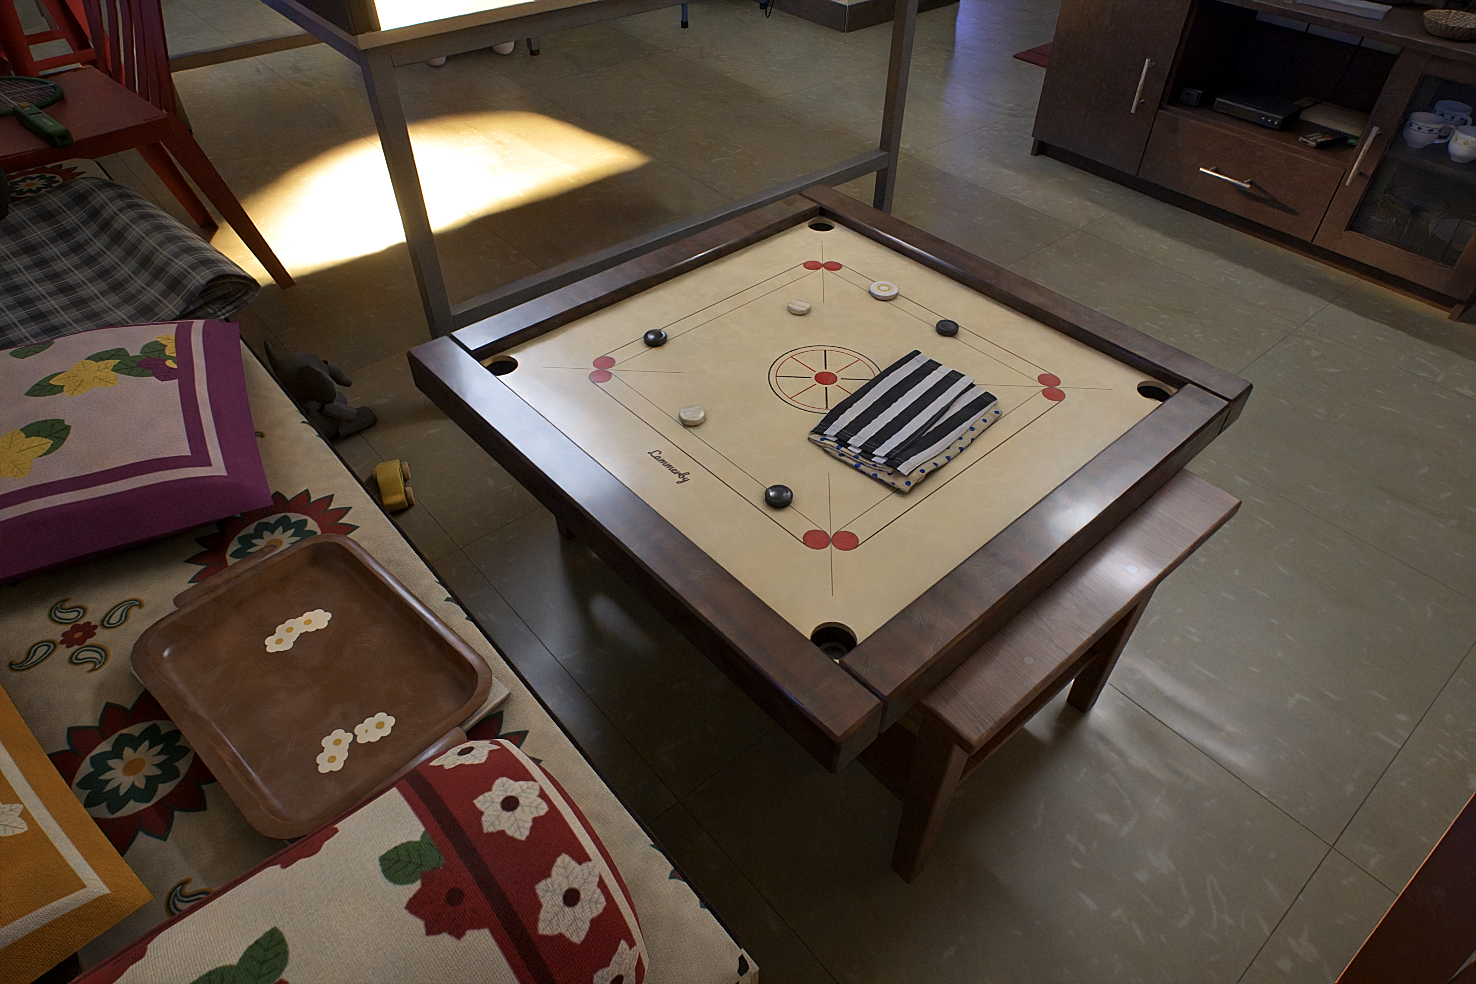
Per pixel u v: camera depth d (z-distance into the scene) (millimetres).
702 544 949
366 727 772
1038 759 1290
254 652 827
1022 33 3703
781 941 1103
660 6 1645
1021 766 1281
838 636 890
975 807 1235
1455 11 2010
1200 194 2461
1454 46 1924
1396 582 1549
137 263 1269
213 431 949
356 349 1990
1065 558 953
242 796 704
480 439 1099
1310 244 2355
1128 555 1005
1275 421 1867
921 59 3448
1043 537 941
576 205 2511
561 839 528
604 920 521
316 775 739
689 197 2561
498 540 1580
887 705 801
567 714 1328
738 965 663
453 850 510
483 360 1181
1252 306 2194
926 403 1111
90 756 761
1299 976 1085
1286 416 1880
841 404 1099
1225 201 2420
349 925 481
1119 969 1087
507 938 493
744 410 1115
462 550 1561
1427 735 1331
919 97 3159
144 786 741
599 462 1040
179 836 712
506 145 2796
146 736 776
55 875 619
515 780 548
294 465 1031
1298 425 1859
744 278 1345
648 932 666
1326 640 1455
